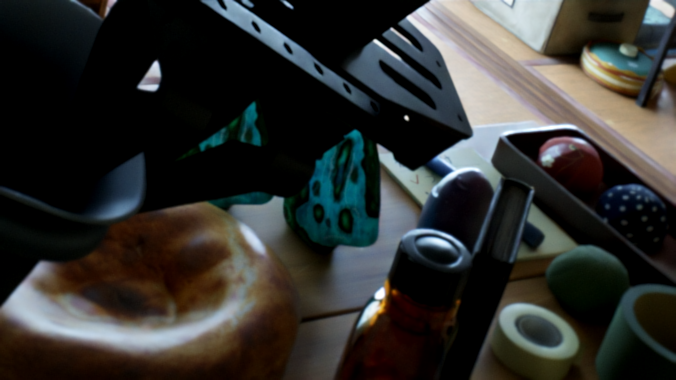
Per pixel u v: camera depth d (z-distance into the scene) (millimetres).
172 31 359
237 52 354
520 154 1031
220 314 709
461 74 3008
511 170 1039
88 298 729
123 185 388
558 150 1036
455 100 421
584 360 840
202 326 693
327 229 855
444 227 832
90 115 390
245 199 853
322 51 345
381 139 402
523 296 891
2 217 352
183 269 754
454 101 419
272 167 382
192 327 692
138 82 392
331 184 853
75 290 731
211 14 341
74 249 366
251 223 879
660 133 3015
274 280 738
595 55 3186
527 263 934
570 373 822
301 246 870
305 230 872
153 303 744
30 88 457
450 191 835
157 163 413
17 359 639
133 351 655
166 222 779
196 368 660
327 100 380
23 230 355
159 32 362
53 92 455
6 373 638
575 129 1107
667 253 1000
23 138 459
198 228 777
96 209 378
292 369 748
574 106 3018
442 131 407
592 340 865
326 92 378
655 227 980
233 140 394
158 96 350
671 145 2968
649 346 787
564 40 3268
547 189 1007
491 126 1134
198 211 790
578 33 3286
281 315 716
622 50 3222
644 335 796
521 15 3315
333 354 772
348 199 839
